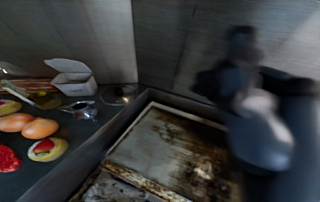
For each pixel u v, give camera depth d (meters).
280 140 0.052
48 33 0.366
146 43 0.424
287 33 0.259
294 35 0.258
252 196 0.061
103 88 0.579
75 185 0.459
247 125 0.058
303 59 0.285
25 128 0.314
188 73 0.454
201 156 0.496
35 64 0.448
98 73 0.539
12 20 0.324
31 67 0.456
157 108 0.688
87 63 0.483
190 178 0.429
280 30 0.260
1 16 0.313
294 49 0.276
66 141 0.358
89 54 0.451
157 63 0.479
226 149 0.533
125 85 0.606
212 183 0.424
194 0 0.278
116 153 0.470
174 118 0.643
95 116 0.444
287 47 0.278
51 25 0.350
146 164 0.450
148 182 0.426
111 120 0.445
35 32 0.358
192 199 0.384
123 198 0.453
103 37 0.405
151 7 0.325
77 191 0.477
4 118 0.329
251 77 0.060
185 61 0.417
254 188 0.060
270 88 0.065
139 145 0.505
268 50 0.297
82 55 0.449
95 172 0.533
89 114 0.392
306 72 0.303
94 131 0.396
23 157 0.316
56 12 0.326
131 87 0.598
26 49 0.396
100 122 0.426
